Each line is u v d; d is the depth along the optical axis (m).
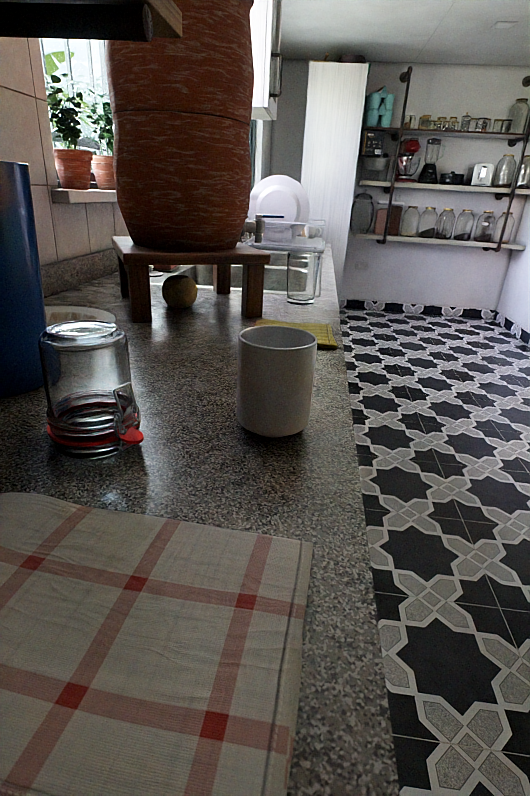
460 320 4.682
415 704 1.097
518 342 4.042
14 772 0.178
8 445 0.409
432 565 1.518
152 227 0.770
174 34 0.496
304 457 0.416
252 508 0.345
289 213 1.836
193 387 0.548
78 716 0.198
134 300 0.770
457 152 4.204
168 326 0.780
